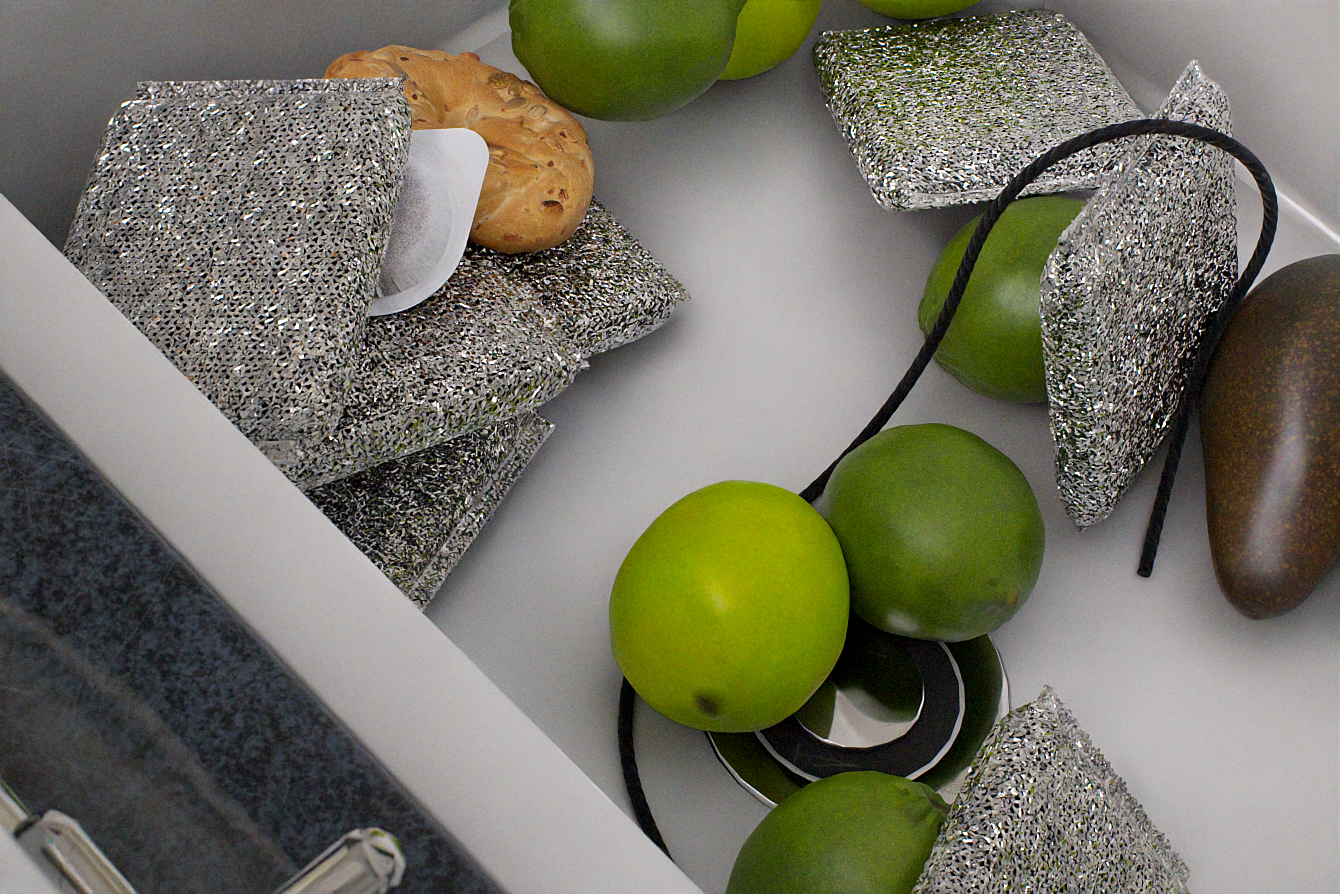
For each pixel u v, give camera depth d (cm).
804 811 71.2
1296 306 80.6
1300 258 90.3
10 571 53.2
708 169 91.1
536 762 52.9
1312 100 88.5
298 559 55.3
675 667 74.9
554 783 52.7
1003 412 86.0
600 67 83.8
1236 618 82.1
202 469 56.4
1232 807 78.4
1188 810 78.3
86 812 50.3
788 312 87.9
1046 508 84.0
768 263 89.0
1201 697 80.5
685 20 83.6
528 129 84.6
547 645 80.3
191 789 50.7
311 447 74.7
